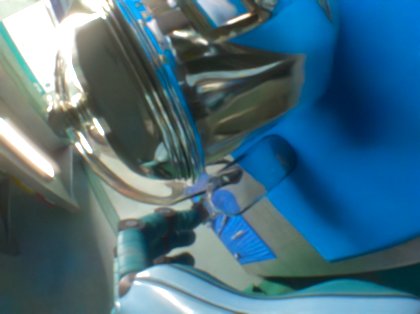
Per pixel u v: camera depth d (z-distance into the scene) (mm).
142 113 70
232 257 821
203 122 75
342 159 153
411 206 112
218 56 72
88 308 675
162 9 70
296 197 229
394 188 121
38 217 898
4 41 573
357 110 128
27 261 765
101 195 977
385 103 110
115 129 75
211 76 72
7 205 786
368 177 137
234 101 76
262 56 76
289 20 79
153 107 67
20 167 543
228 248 730
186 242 124
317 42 80
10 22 557
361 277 706
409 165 107
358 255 175
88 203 957
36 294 679
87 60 70
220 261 813
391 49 96
